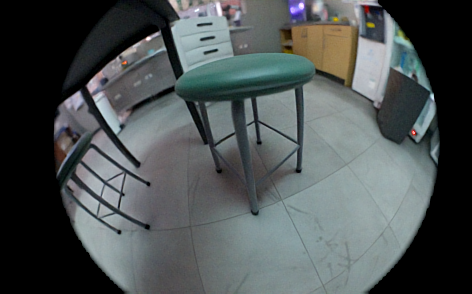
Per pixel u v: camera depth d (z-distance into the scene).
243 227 0.399
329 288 0.153
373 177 0.406
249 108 1.021
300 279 0.218
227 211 0.453
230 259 0.311
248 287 0.224
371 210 0.307
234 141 0.750
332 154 0.568
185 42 0.715
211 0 1.335
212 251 0.335
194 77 0.165
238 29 1.415
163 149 0.802
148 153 0.798
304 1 0.996
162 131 0.998
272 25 2.009
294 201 0.443
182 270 0.266
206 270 0.277
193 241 0.364
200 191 0.533
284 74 0.142
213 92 0.152
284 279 0.231
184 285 0.216
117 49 0.249
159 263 0.271
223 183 0.553
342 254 0.236
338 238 0.288
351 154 0.539
